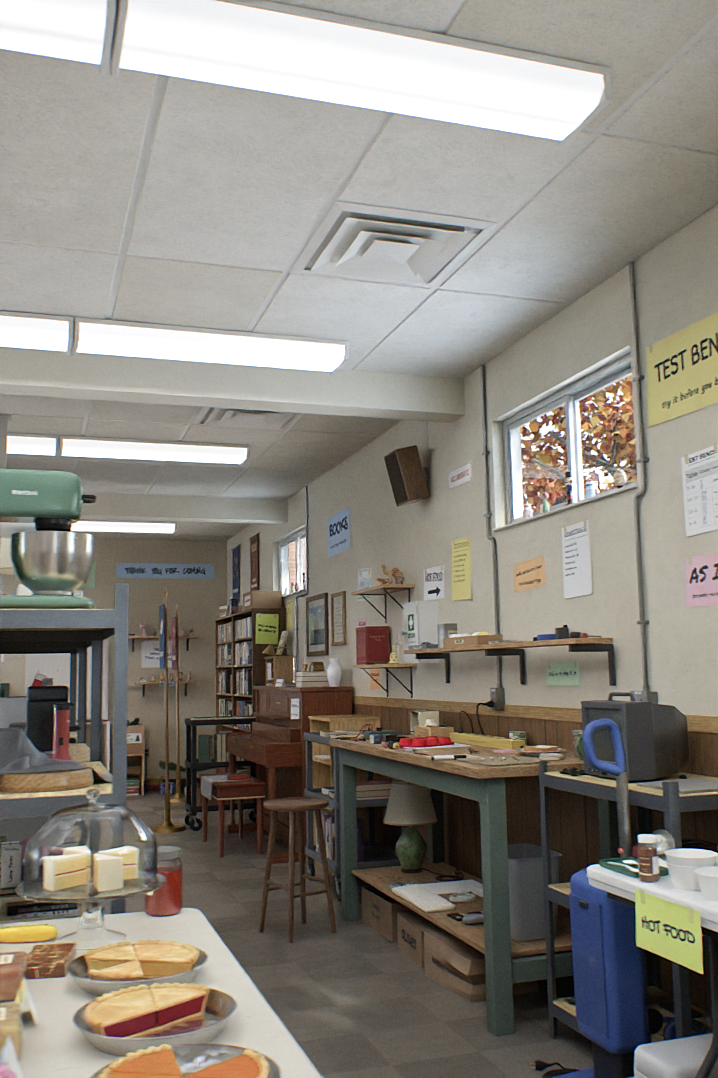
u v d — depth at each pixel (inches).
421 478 220.27
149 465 285.75
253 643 340.71
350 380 198.47
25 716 145.80
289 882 184.38
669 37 94.86
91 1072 50.28
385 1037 133.95
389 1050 129.32
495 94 97.84
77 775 93.09
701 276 133.09
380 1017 141.76
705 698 130.28
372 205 129.02
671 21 92.49
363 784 220.46
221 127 109.25
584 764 132.40
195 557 448.70
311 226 134.79
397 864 218.56
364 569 265.27
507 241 140.14
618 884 94.16
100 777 97.02
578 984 111.11
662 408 140.51
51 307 161.77
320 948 177.83
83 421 235.92
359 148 114.28
